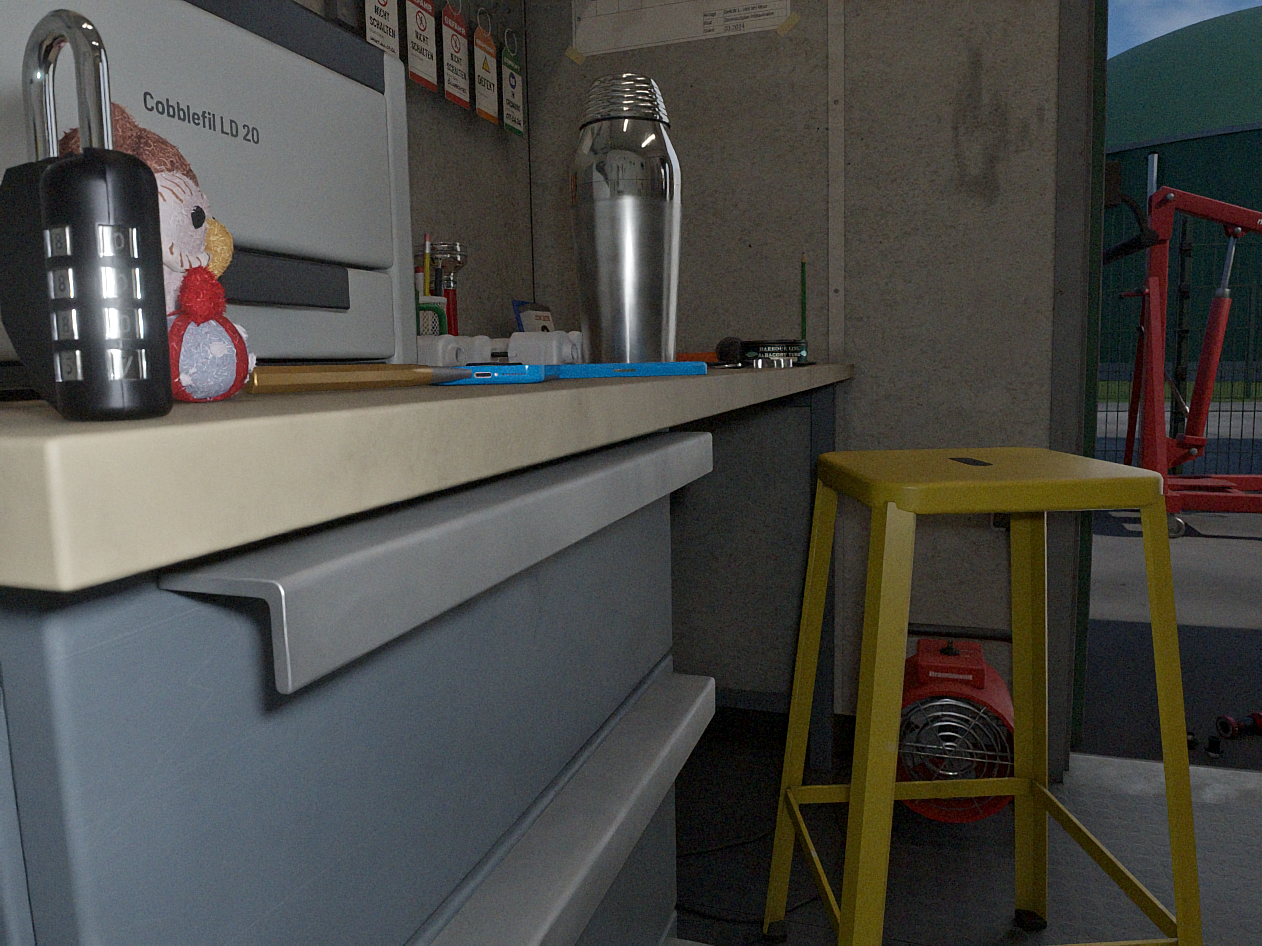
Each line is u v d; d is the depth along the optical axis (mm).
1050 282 1428
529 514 279
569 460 377
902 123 1474
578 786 396
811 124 1523
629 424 383
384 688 262
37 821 168
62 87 346
